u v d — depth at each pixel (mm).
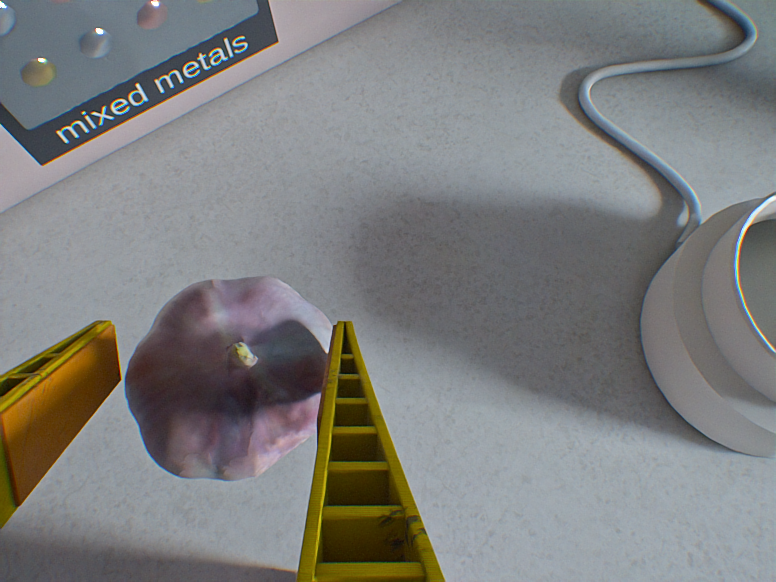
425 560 72
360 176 343
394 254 324
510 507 277
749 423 245
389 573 70
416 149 348
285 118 359
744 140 343
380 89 364
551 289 314
